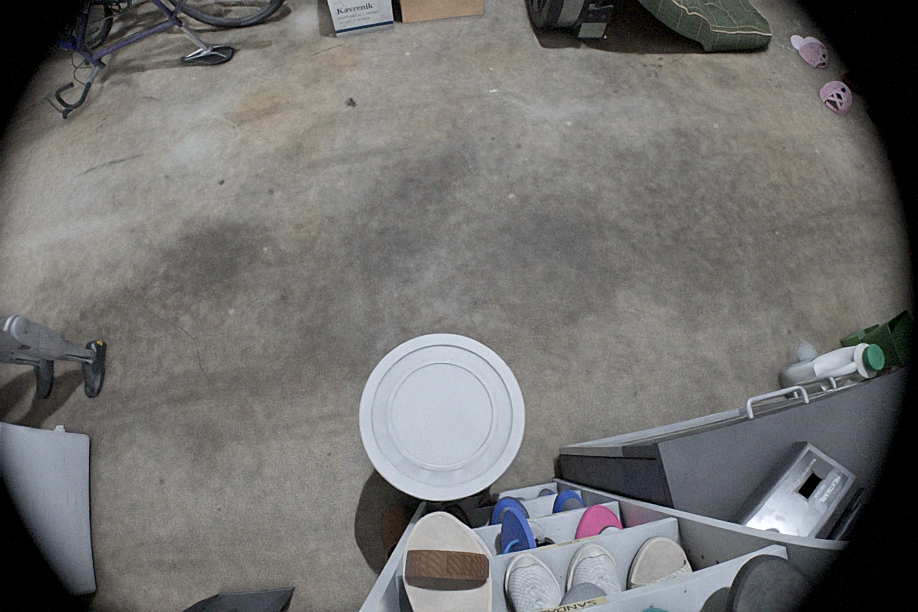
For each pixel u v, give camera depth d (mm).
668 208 1481
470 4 1818
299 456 1218
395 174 1557
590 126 1618
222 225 1502
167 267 1449
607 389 1264
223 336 1353
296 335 1349
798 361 1272
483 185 1531
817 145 1587
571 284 1387
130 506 1168
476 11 1857
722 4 1736
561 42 1796
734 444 575
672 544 466
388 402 791
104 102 1776
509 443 758
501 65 1747
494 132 1616
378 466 749
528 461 1199
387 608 410
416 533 451
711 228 1450
